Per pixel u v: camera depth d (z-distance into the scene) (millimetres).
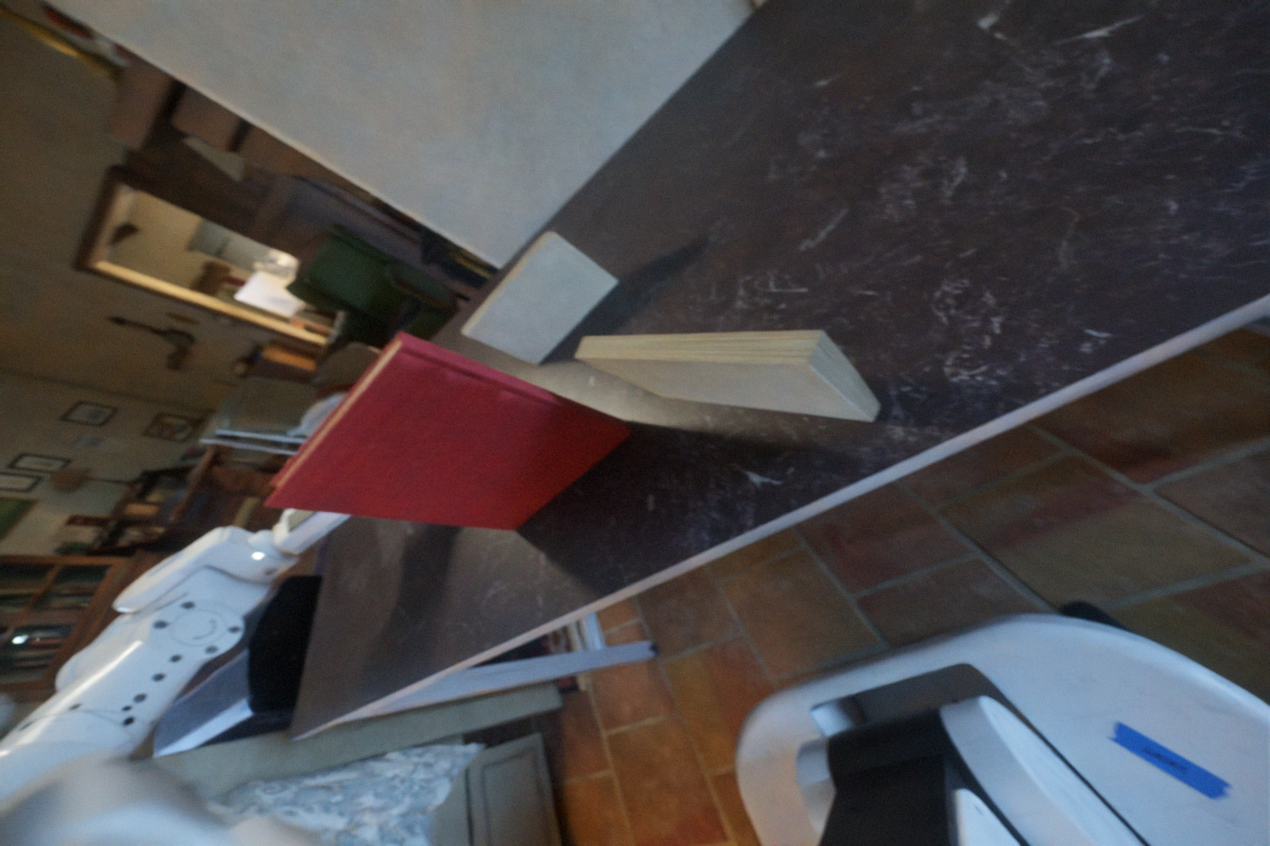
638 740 982
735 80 554
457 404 289
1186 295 191
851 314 296
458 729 945
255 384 2226
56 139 2730
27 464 3408
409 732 883
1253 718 323
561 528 391
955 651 444
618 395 423
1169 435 662
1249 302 178
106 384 4179
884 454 243
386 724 868
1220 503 603
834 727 513
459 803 875
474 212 874
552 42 690
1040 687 396
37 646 2642
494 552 441
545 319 514
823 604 863
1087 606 556
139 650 355
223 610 427
